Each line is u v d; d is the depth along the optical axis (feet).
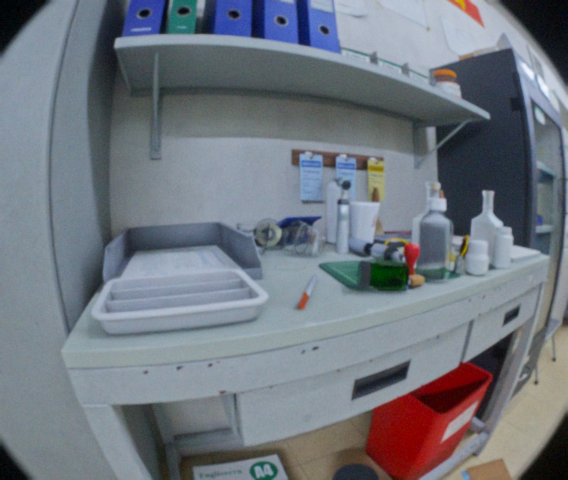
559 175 2.864
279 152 2.755
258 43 1.524
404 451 2.352
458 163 3.121
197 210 2.597
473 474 2.149
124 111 2.202
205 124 2.478
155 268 1.779
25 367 0.978
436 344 1.390
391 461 2.526
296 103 2.720
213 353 0.946
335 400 1.200
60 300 1.049
